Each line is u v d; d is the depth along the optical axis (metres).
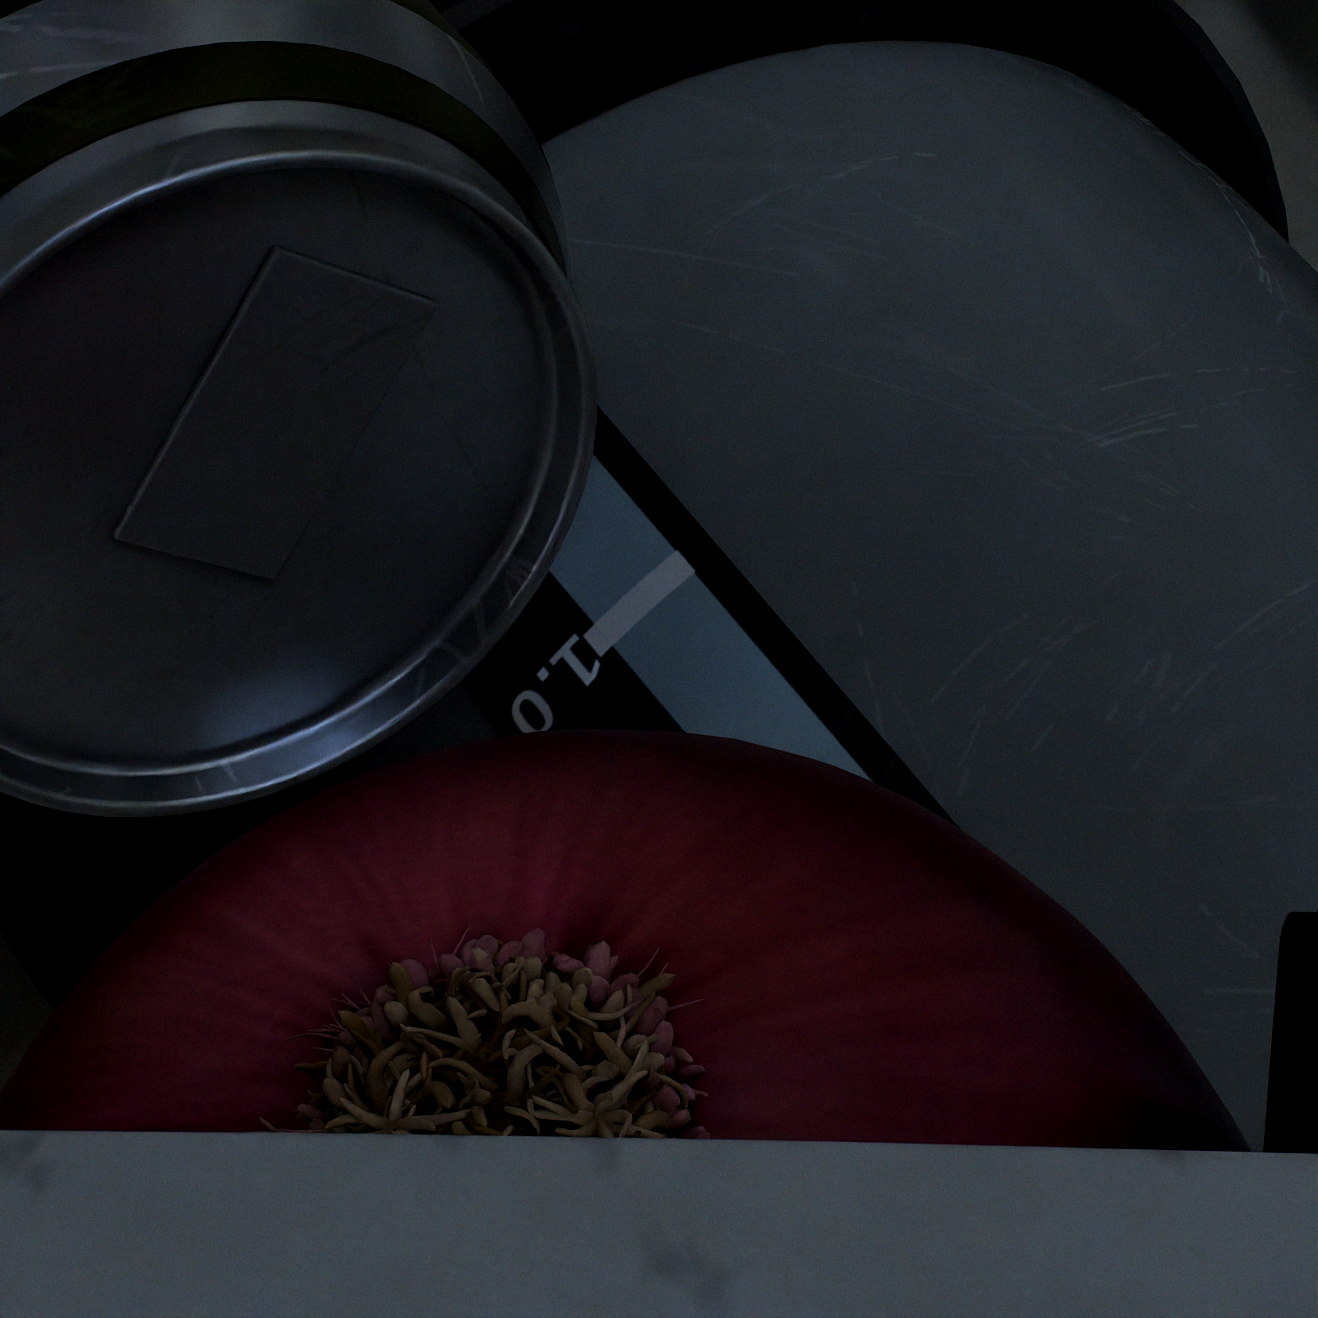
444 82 0.213
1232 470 0.277
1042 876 0.250
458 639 0.232
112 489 0.210
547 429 0.226
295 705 0.230
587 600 0.279
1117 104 0.339
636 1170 0.085
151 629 0.219
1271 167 0.381
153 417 0.208
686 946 0.145
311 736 0.232
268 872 0.157
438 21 0.217
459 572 0.230
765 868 0.151
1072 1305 0.077
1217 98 0.370
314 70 0.204
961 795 0.256
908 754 0.260
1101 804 0.252
